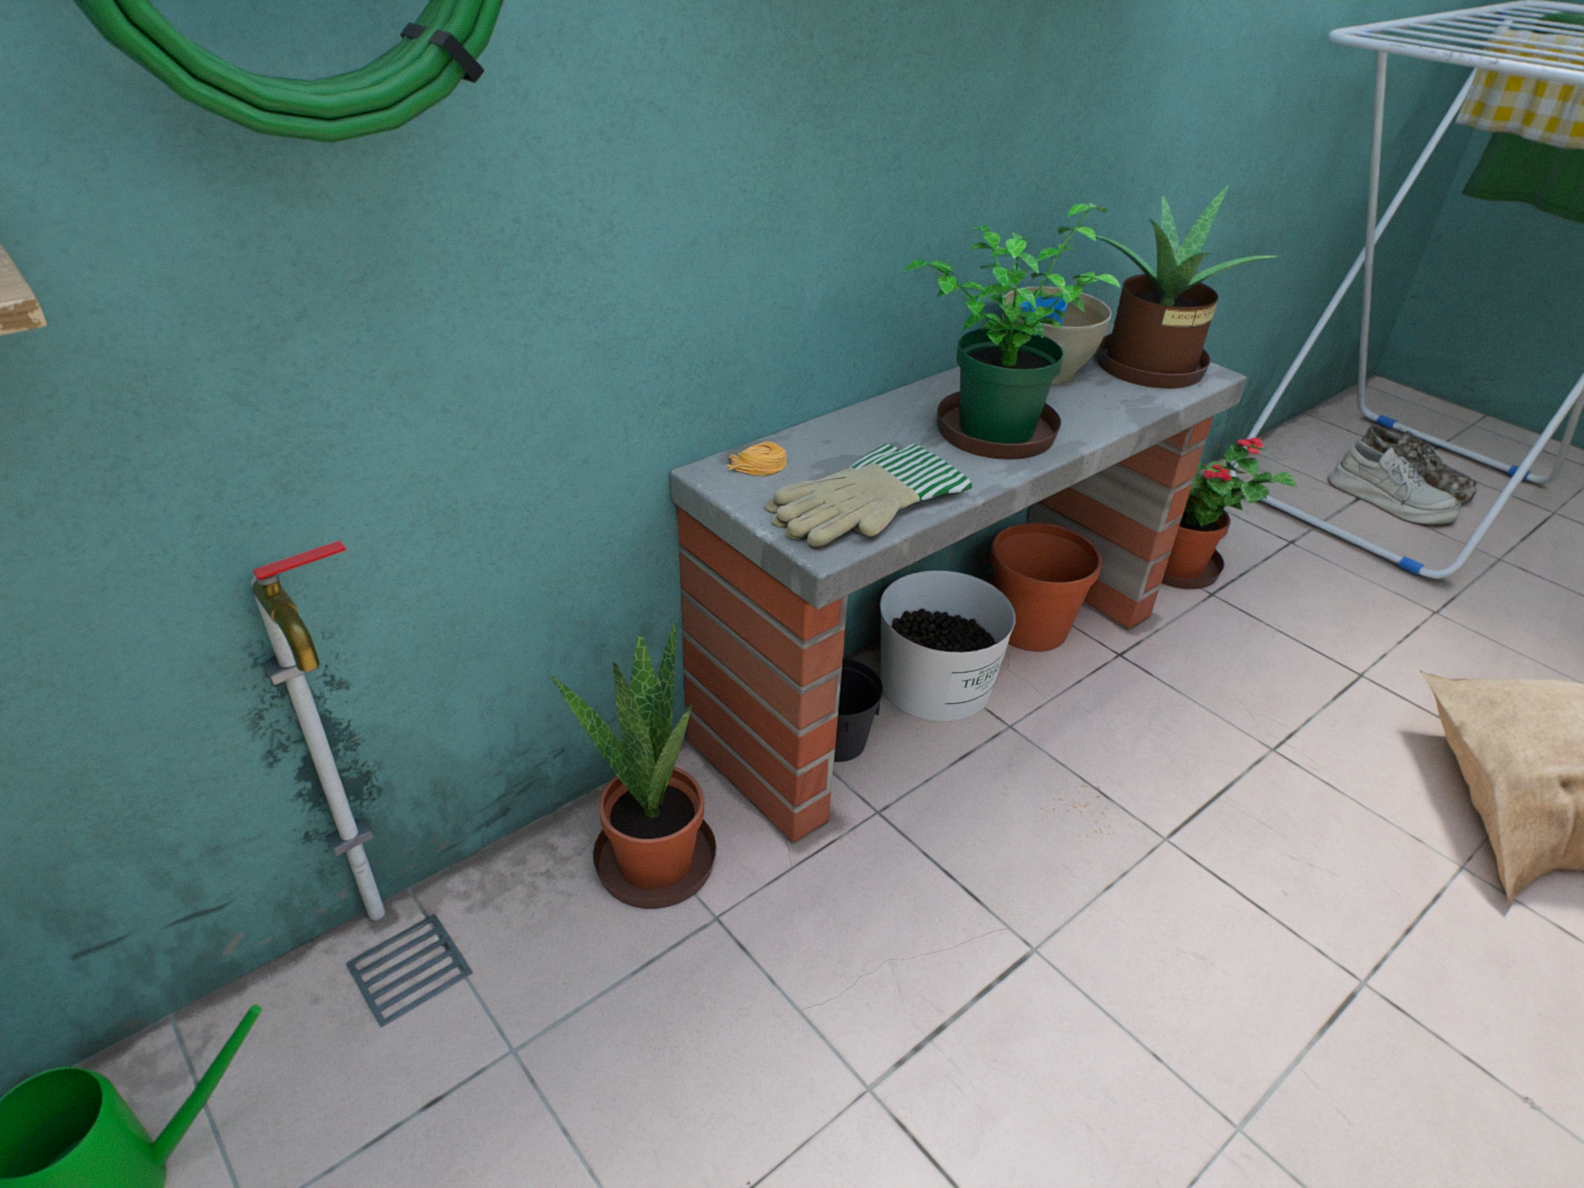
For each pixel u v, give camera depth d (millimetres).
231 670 1077
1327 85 1930
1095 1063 1236
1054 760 1635
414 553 1151
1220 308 2090
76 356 850
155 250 849
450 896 1394
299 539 1054
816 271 1331
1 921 1049
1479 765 1495
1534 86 1840
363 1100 1172
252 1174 1105
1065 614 1790
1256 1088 1218
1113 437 1445
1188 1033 1271
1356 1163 1153
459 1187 1102
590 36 994
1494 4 2213
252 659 1086
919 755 1634
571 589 1328
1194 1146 1162
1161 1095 1207
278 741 1157
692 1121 1165
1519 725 1499
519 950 1332
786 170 1222
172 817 1117
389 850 1347
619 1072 1208
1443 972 1352
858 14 1179
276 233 901
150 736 1055
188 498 963
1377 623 1950
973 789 1580
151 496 941
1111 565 1878
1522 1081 1236
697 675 1519
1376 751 1676
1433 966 1358
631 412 1250
